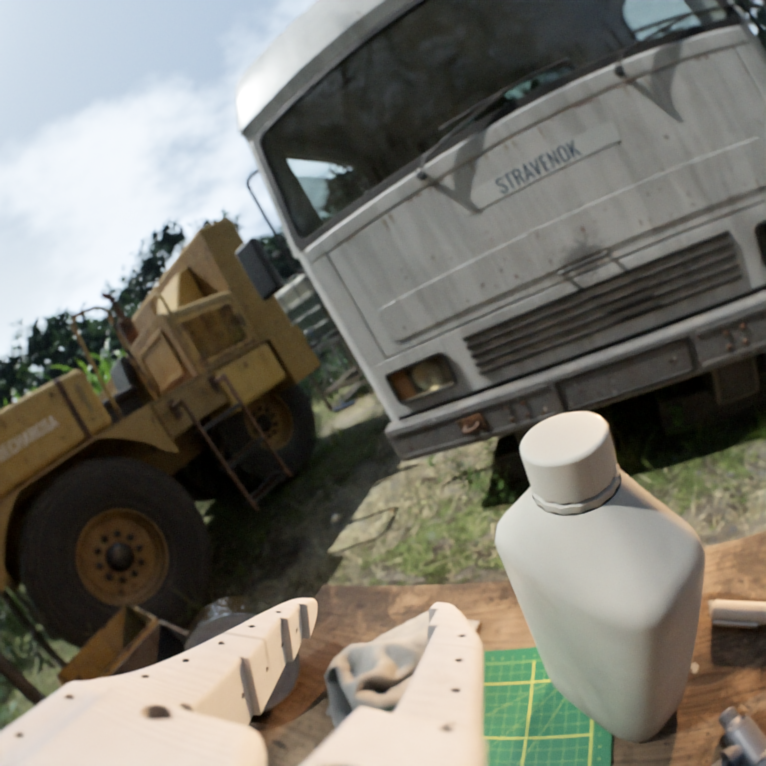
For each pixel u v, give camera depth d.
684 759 0.123
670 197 0.943
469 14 1.278
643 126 0.876
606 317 1.213
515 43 1.702
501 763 0.193
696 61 0.669
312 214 1.810
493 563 1.475
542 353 1.387
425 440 1.728
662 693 0.127
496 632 0.315
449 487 2.230
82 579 1.654
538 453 0.138
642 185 0.968
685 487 1.206
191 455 3.362
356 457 3.551
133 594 1.941
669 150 0.875
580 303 1.232
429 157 1.225
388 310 1.567
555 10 1.371
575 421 0.145
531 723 0.213
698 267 0.991
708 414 1.356
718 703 0.141
